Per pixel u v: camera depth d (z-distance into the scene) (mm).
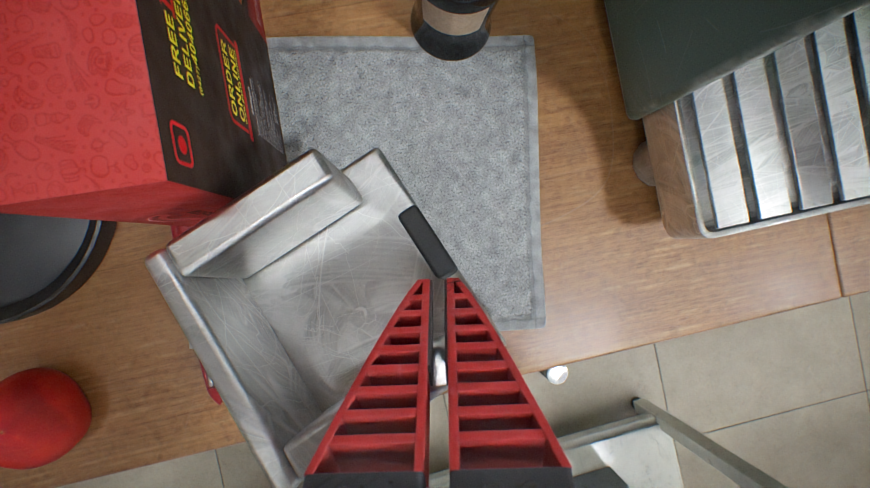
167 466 1253
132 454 366
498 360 160
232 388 181
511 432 138
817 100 365
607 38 396
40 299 339
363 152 375
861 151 325
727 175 317
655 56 304
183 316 185
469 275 384
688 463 1382
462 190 382
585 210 396
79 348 362
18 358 358
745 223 333
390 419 146
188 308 185
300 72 370
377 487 127
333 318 236
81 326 362
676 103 317
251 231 187
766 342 1399
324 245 239
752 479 898
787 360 1406
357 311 235
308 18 374
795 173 322
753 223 324
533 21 390
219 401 363
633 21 319
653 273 402
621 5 329
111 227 355
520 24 389
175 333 368
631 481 1210
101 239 347
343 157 374
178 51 187
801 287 414
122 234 364
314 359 235
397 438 139
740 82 317
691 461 1383
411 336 173
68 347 361
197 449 370
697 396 1382
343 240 239
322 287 238
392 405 156
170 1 187
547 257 393
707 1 251
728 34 242
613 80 397
